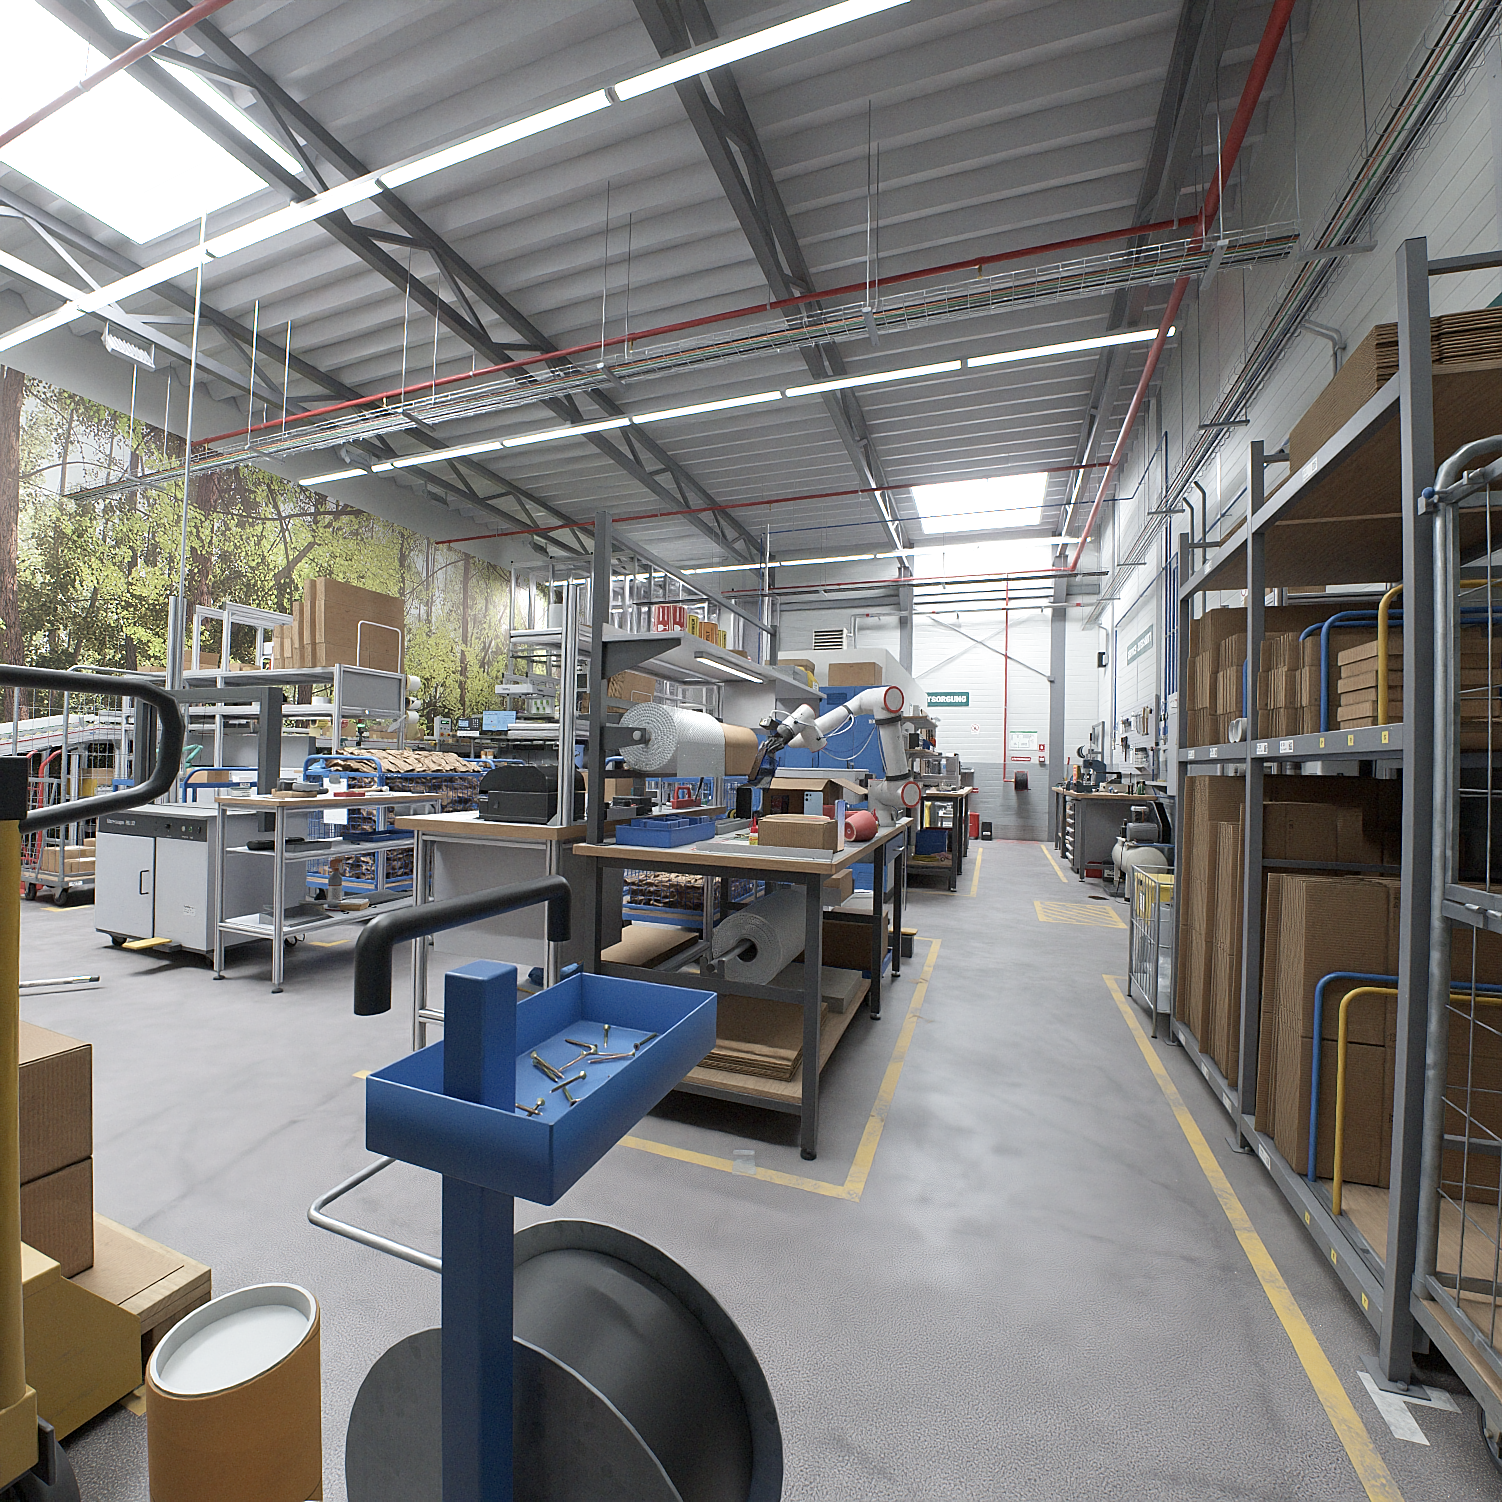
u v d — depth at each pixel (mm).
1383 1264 1320
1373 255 2756
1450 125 2233
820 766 5681
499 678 11553
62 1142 1152
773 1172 1816
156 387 6628
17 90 4054
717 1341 659
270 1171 1741
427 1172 1769
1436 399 1276
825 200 4500
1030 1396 1153
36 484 5771
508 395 4115
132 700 6524
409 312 5735
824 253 5069
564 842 2274
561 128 4057
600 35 3559
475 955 2421
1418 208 2435
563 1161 476
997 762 10947
